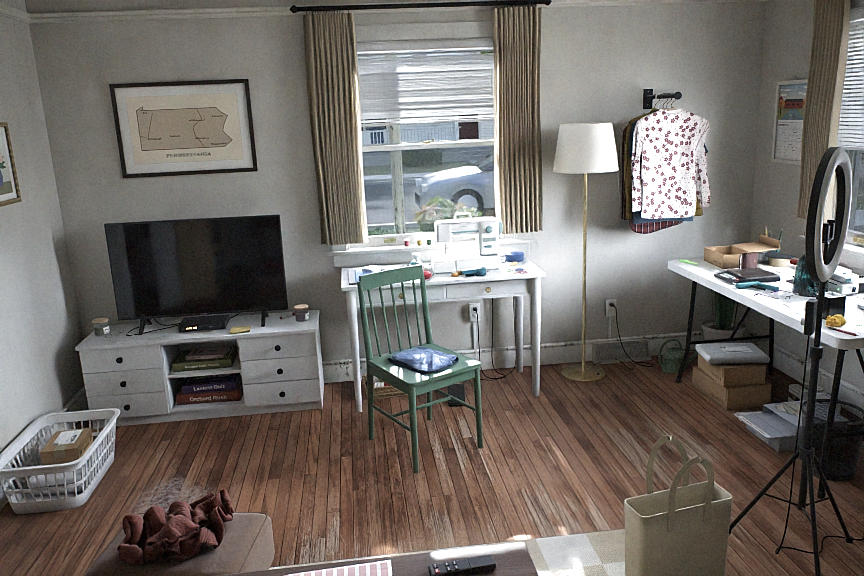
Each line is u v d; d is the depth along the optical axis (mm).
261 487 3239
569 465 3311
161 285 3984
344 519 2952
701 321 4692
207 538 2144
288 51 3998
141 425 3964
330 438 3699
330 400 4192
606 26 4169
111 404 3901
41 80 3885
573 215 4418
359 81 4051
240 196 4155
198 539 2137
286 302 4089
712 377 3927
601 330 4623
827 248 2299
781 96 4145
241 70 3992
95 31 3859
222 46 3951
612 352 4609
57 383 3855
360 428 3801
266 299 4071
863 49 3627
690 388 4130
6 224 3413
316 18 3897
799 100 3983
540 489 3115
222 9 3881
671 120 4004
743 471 3188
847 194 2370
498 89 4147
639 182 4072
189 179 4099
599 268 4521
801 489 2507
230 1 3902
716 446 3428
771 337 4174
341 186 4124
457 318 4489
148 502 3153
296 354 3957
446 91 4126
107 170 4035
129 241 3907
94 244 4123
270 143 4104
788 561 2559
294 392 4008
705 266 3937
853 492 2981
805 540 2675
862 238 3629
